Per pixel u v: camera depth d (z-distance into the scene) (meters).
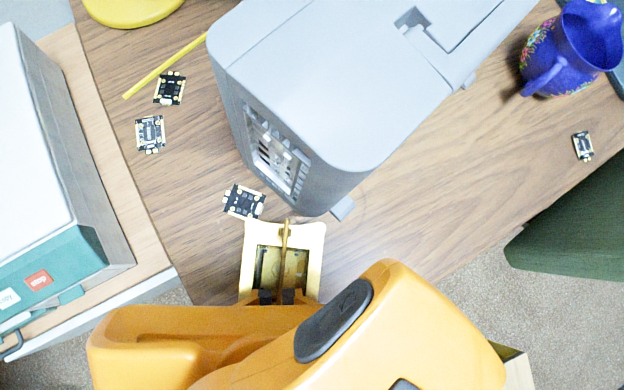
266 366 0.111
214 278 0.393
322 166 0.203
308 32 0.197
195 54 0.434
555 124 0.479
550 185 0.461
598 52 0.415
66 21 0.570
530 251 0.523
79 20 0.425
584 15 0.396
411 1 0.209
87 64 0.538
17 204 0.344
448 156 0.449
